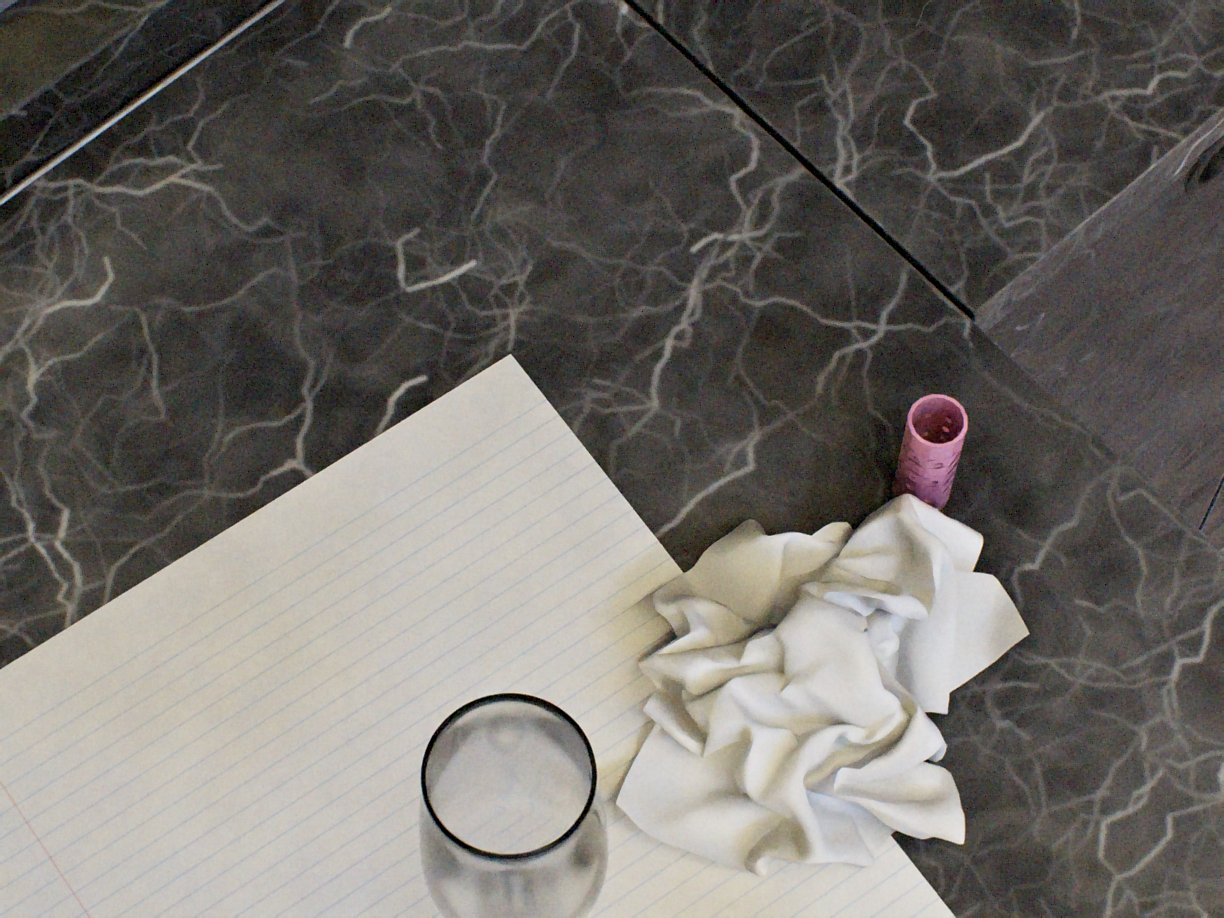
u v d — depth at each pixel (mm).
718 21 1241
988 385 1169
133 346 1178
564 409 1165
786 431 1160
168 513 1147
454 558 1138
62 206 1205
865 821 1090
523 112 1223
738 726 1068
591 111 1223
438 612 1128
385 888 1082
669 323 1181
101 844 1090
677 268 1191
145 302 1186
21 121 1180
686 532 1142
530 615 1128
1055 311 1277
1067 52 1234
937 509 1136
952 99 1225
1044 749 1104
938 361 1173
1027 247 1195
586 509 1146
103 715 1111
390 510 1146
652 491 1150
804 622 1067
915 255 1194
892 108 1223
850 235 1198
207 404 1167
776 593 1118
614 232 1199
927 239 1197
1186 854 1087
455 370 1172
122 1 1192
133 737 1107
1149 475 1682
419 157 1214
